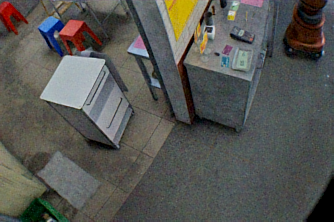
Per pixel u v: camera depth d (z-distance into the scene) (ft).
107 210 6.379
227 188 5.172
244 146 5.679
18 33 15.766
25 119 10.461
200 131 6.741
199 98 6.023
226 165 5.629
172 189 5.976
